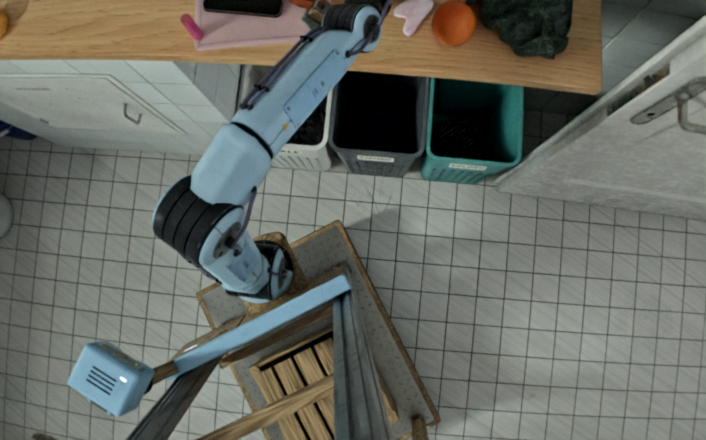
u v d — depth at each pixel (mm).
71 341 1798
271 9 863
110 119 1397
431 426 1564
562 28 790
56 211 1839
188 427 1760
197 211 611
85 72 1031
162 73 1018
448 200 1788
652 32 1131
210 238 613
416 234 1785
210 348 1066
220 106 1274
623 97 842
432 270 1771
